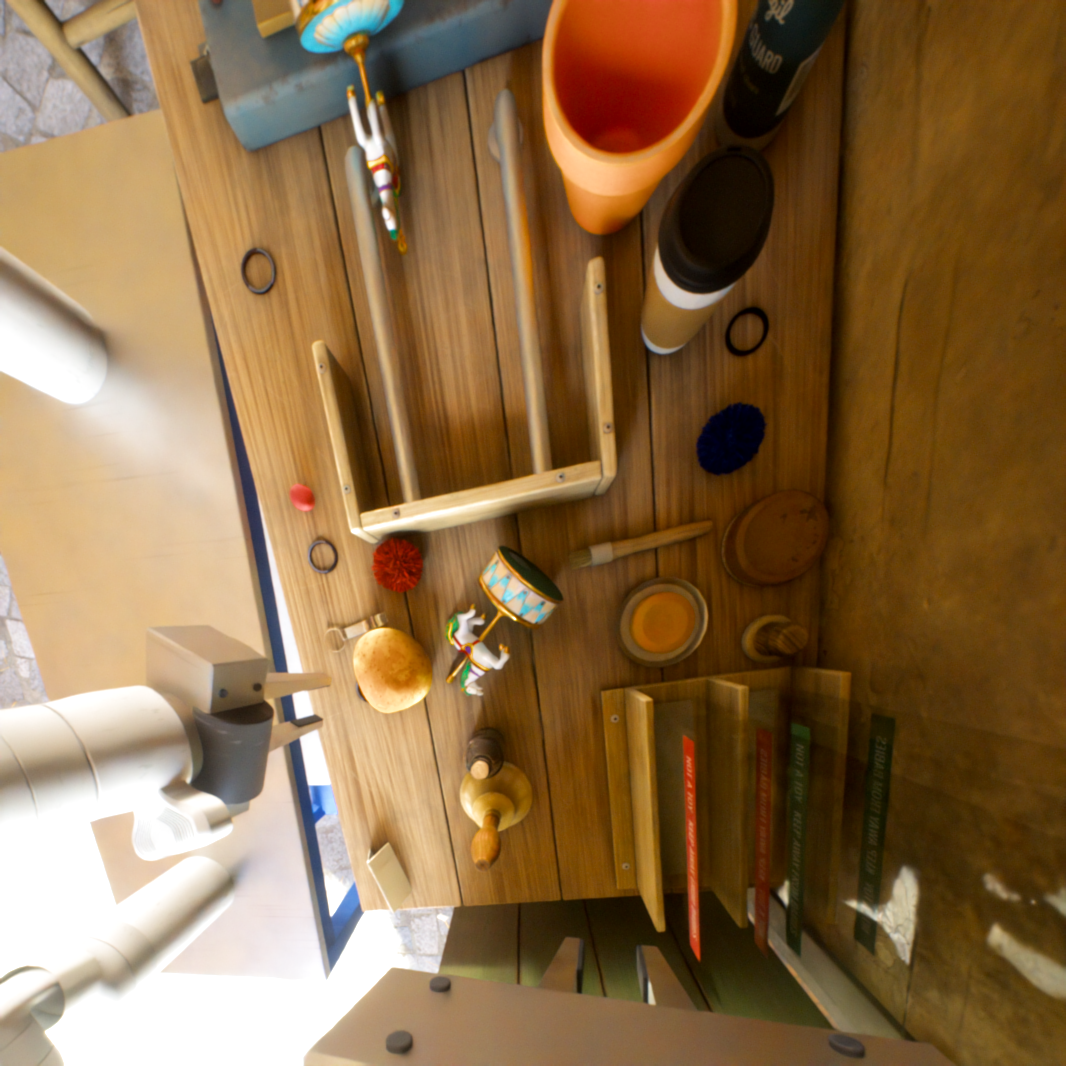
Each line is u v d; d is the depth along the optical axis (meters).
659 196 0.352
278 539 0.464
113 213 0.430
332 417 0.374
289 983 1.685
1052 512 0.239
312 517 0.453
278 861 0.614
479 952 0.615
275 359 0.419
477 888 0.548
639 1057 0.095
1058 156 0.219
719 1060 0.094
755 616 0.425
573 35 0.281
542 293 0.379
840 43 0.317
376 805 0.535
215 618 0.529
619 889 0.523
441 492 0.431
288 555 0.467
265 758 0.321
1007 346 0.249
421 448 0.423
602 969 0.554
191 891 0.570
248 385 0.428
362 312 0.399
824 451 0.383
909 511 0.322
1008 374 0.250
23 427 0.497
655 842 0.412
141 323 0.453
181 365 0.459
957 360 0.277
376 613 0.472
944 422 0.289
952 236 0.272
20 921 1.784
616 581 0.433
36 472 0.509
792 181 0.340
